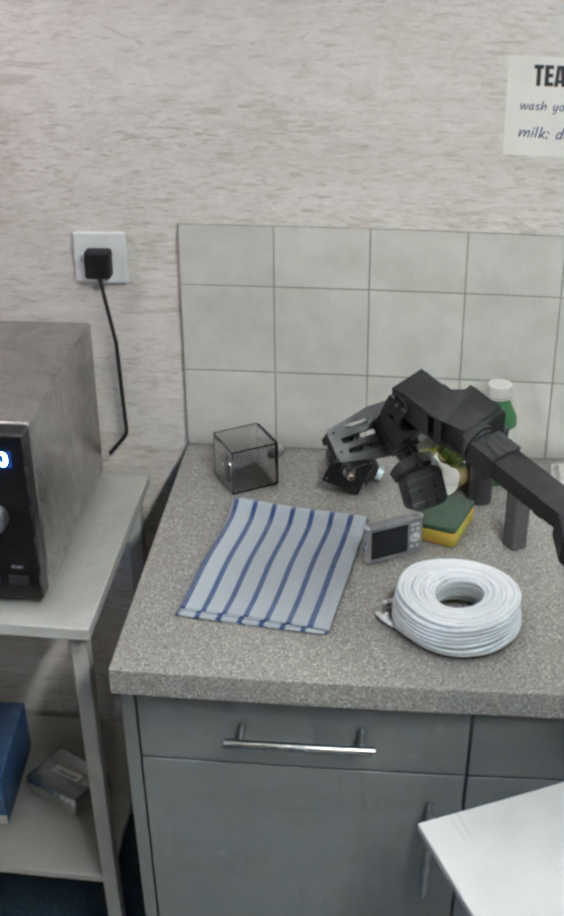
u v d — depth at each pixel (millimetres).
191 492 1976
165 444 2134
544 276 1909
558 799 1465
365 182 1873
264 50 1786
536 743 1635
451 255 1907
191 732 1681
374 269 1931
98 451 2088
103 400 2103
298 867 1797
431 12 1736
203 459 2069
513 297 1931
